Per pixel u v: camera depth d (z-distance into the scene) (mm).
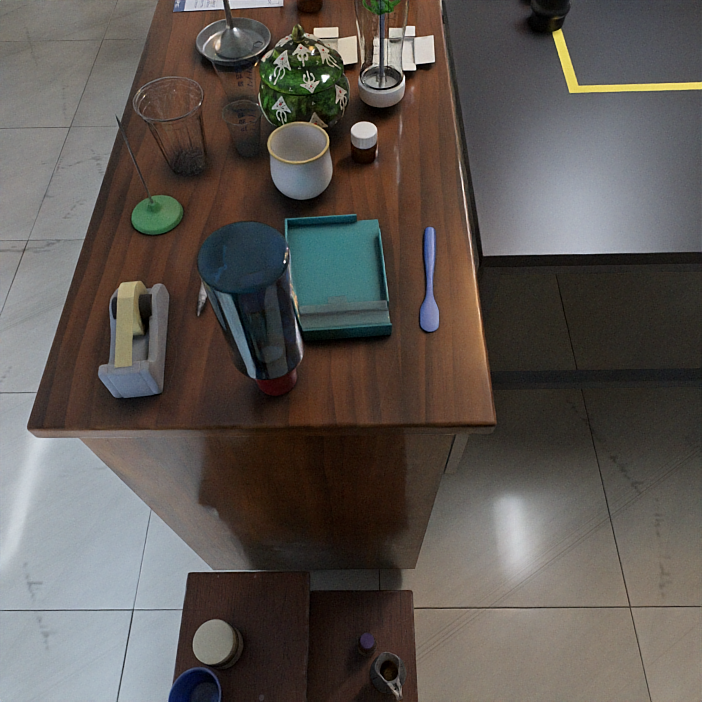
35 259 2040
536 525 1541
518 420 1695
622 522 1541
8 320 1909
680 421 1685
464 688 1354
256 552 1273
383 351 738
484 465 1628
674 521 1540
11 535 1553
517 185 1175
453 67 1391
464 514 1559
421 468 855
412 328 755
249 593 1107
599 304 1899
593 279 1951
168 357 740
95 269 815
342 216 828
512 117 1281
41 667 1392
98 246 837
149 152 936
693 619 1419
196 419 695
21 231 2109
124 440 769
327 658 1220
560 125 1265
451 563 1496
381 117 969
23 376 1801
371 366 728
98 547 1533
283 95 856
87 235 848
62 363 738
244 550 1258
